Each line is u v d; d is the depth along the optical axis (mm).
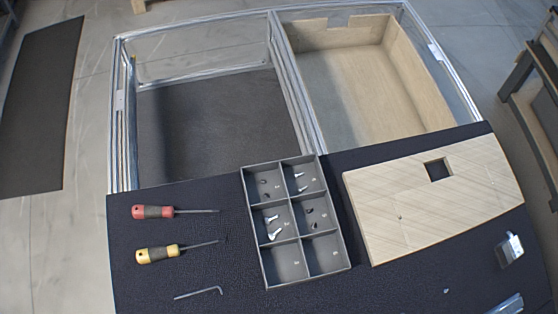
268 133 1309
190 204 826
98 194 1738
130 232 788
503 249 714
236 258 762
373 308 697
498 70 2201
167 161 1252
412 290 711
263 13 1208
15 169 1798
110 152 923
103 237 1622
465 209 787
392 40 1371
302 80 1147
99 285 1497
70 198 1722
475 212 781
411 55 1252
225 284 732
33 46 2336
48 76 2161
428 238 755
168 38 2299
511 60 2268
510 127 1944
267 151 1272
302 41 1386
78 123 1963
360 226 787
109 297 1470
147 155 1264
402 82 1369
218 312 700
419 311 684
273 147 1280
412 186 824
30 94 2086
